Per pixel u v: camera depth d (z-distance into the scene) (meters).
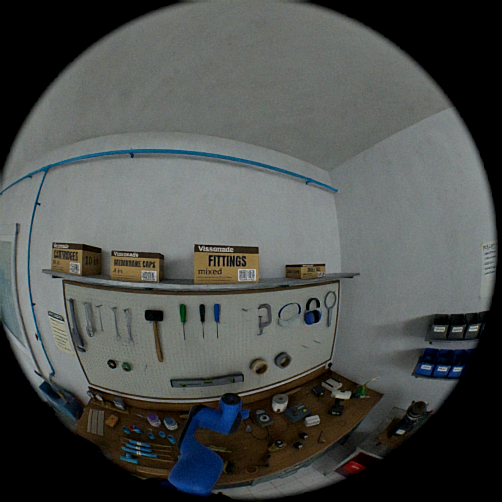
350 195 1.110
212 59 0.344
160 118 0.691
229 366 0.782
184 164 0.852
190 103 0.625
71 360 0.388
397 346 0.564
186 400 0.661
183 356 0.704
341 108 0.572
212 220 0.879
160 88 0.460
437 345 0.250
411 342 0.467
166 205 0.796
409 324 0.533
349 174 1.091
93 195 0.628
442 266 0.372
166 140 0.821
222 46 0.268
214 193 0.900
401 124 0.446
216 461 0.100
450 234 0.315
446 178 0.274
